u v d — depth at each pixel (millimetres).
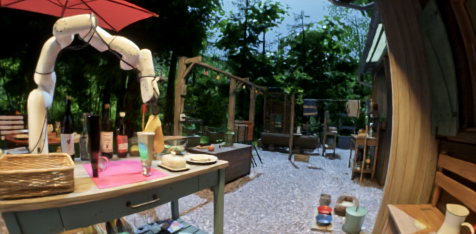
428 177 801
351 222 1225
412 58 898
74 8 1214
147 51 709
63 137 534
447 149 656
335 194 2219
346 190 2291
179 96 2374
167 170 740
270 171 3488
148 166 616
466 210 213
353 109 3754
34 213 200
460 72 489
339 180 2800
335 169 3566
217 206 969
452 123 561
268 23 14818
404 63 940
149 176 625
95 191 394
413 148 900
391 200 954
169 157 774
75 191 348
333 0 1390
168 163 760
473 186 312
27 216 175
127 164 728
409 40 897
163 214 1529
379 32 1900
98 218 390
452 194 456
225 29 17378
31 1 709
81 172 496
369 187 2325
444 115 642
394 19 947
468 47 387
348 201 1815
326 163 4181
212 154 2304
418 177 852
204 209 1776
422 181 828
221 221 980
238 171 2883
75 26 412
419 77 875
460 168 437
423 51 835
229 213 1732
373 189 2198
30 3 719
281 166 3904
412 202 851
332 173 3284
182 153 1149
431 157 804
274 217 1675
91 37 494
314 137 5439
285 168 3733
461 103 510
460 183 439
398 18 925
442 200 588
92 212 376
